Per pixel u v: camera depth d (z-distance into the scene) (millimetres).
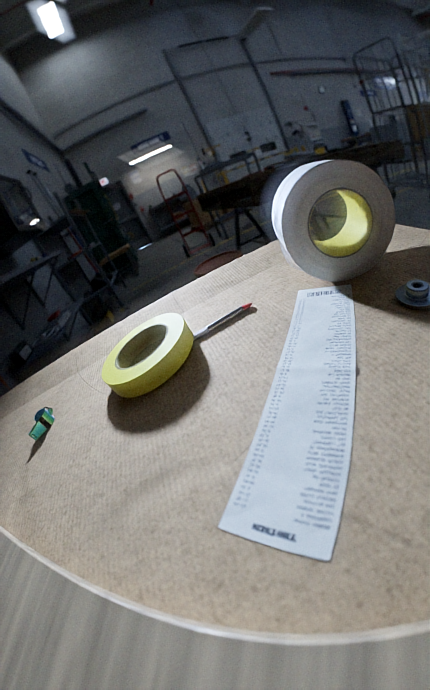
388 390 144
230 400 204
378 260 247
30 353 1294
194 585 99
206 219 4681
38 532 156
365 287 242
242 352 248
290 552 98
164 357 246
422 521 76
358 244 247
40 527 160
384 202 206
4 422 361
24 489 207
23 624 73
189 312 377
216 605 86
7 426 343
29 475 223
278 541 105
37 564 113
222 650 57
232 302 344
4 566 113
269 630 68
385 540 80
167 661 56
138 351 334
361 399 150
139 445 203
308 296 276
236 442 169
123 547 130
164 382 263
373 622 52
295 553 96
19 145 2540
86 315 2681
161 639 66
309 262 263
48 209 2951
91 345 423
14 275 1007
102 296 3824
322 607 68
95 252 4191
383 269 253
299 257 261
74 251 3395
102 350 399
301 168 235
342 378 170
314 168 201
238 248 2002
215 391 220
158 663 55
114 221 4093
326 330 218
